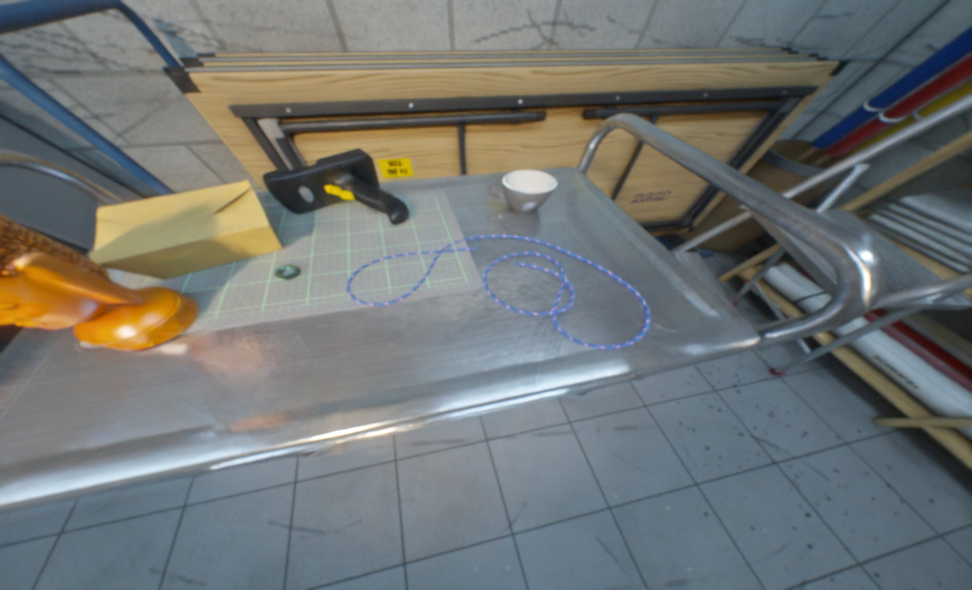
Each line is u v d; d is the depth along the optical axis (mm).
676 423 940
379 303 321
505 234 419
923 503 815
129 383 262
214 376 268
